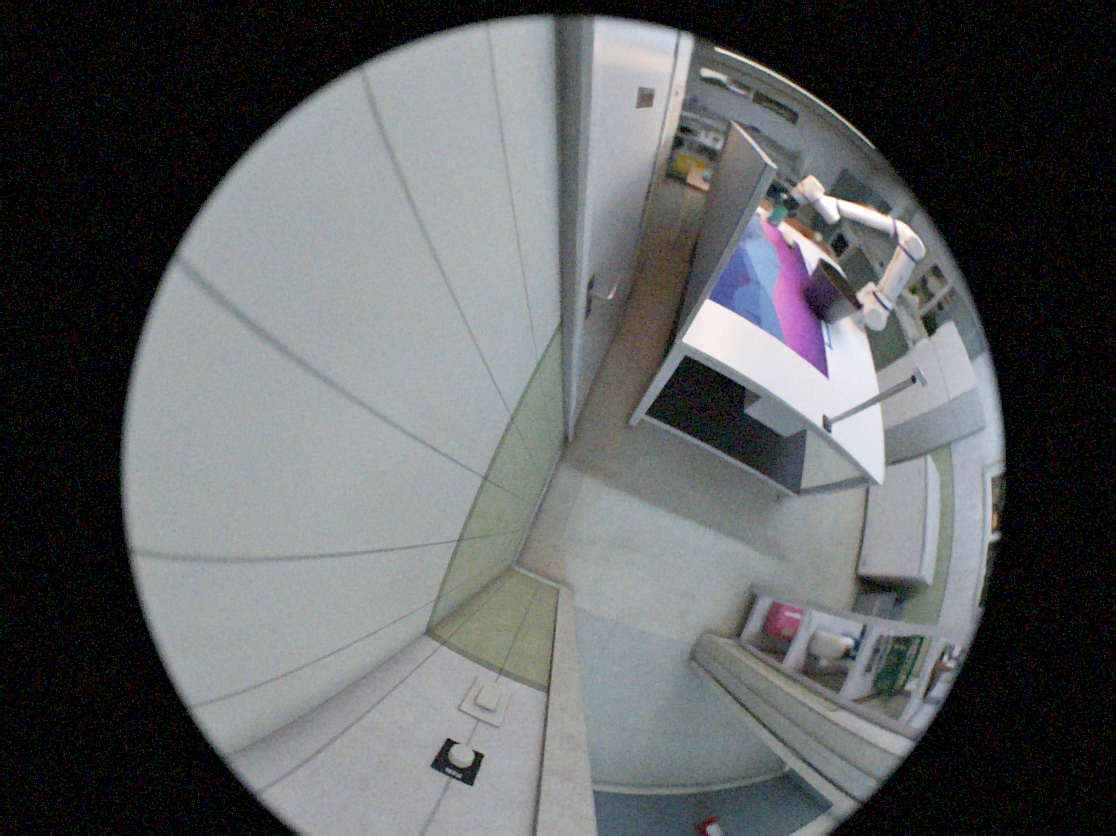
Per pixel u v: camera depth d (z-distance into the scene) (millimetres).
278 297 71
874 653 428
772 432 1393
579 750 288
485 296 278
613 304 1181
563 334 721
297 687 126
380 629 295
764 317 825
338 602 201
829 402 760
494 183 172
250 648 79
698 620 1423
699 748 1205
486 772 200
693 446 1621
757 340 801
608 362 1728
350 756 119
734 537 1513
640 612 1444
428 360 239
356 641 239
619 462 1606
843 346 825
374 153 59
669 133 581
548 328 543
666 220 2093
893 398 1188
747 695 780
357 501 207
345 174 56
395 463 250
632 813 835
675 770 1165
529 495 1166
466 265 218
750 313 825
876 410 762
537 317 459
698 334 798
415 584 379
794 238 1010
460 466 411
